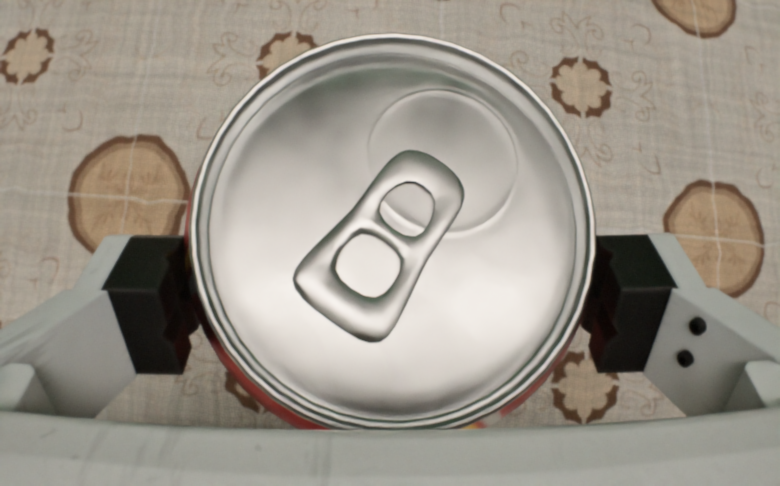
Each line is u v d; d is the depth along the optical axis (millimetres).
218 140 89
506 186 94
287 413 89
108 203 203
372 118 95
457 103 96
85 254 199
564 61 225
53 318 79
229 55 216
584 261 91
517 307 92
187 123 210
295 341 89
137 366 95
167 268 90
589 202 92
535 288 92
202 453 53
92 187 203
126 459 51
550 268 93
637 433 55
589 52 226
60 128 207
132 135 208
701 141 224
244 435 55
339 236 90
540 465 52
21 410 66
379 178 92
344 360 89
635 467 51
